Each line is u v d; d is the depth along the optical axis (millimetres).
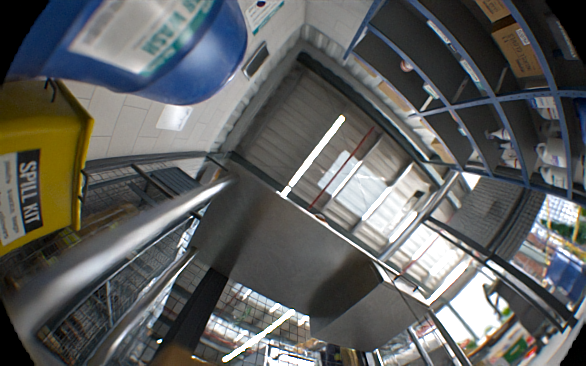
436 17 469
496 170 1304
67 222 286
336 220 3943
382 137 3240
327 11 1264
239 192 607
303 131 3381
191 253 627
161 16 165
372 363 692
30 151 113
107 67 175
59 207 244
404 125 2594
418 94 1278
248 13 890
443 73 893
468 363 325
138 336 1290
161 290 424
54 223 234
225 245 669
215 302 582
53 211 224
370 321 632
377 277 603
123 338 235
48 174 183
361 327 643
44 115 130
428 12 472
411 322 658
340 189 3533
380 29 827
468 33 496
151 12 144
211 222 639
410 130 2615
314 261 693
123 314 719
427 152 2718
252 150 3468
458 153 1425
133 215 930
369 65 1201
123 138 755
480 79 571
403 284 683
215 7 245
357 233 4070
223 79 478
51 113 150
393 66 1215
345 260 695
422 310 634
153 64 248
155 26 173
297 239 662
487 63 537
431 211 1939
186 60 303
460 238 1417
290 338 5254
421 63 884
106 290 471
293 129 3364
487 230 1188
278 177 3667
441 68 883
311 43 2228
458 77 892
